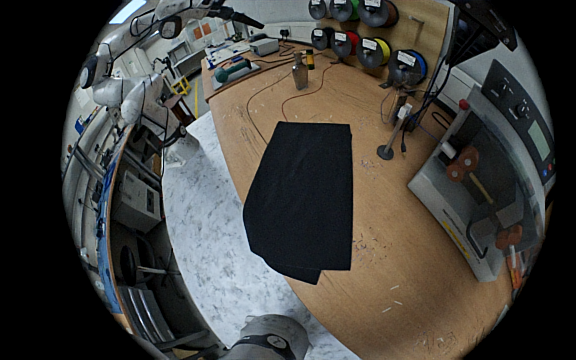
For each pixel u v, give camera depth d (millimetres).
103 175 542
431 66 315
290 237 253
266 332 159
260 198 295
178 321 484
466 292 114
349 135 369
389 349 98
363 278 203
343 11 361
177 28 193
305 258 230
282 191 303
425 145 339
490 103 132
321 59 687
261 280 288
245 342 112
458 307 100
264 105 477
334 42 515
